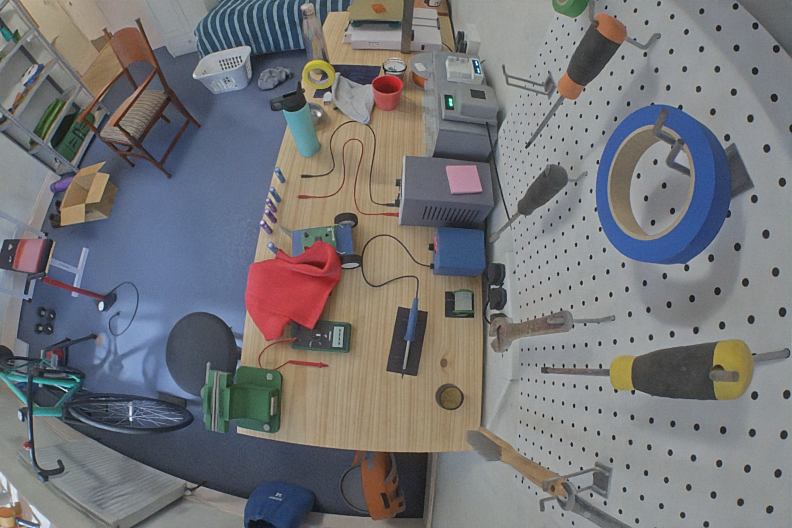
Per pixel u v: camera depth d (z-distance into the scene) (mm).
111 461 985
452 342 731
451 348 727
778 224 77
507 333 393
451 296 760
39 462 602
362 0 1027
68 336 1415
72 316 1461
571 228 339
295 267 729
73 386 963
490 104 606
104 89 1254
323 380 698
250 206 1720
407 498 1259
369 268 784
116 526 564
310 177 864
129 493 794
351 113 936
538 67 388
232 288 1567
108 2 1527
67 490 565
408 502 1252
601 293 274
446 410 681
